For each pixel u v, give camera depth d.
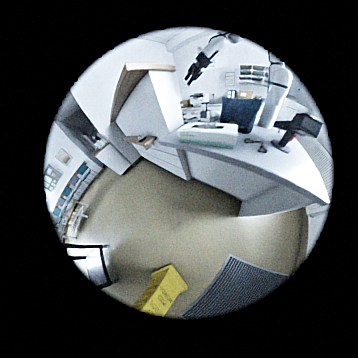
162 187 1.026
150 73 0.150
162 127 0.399
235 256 0.392
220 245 0.491
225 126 0.212
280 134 0.221
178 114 0.389
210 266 0.388
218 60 0.595
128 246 0.554
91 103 0.395
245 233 0.493
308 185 0.067
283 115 0.574
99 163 1.981
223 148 0.212
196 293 0.227
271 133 0.234
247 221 0.554
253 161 0.158
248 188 0.467
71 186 0.994
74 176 1.043
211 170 0.595
